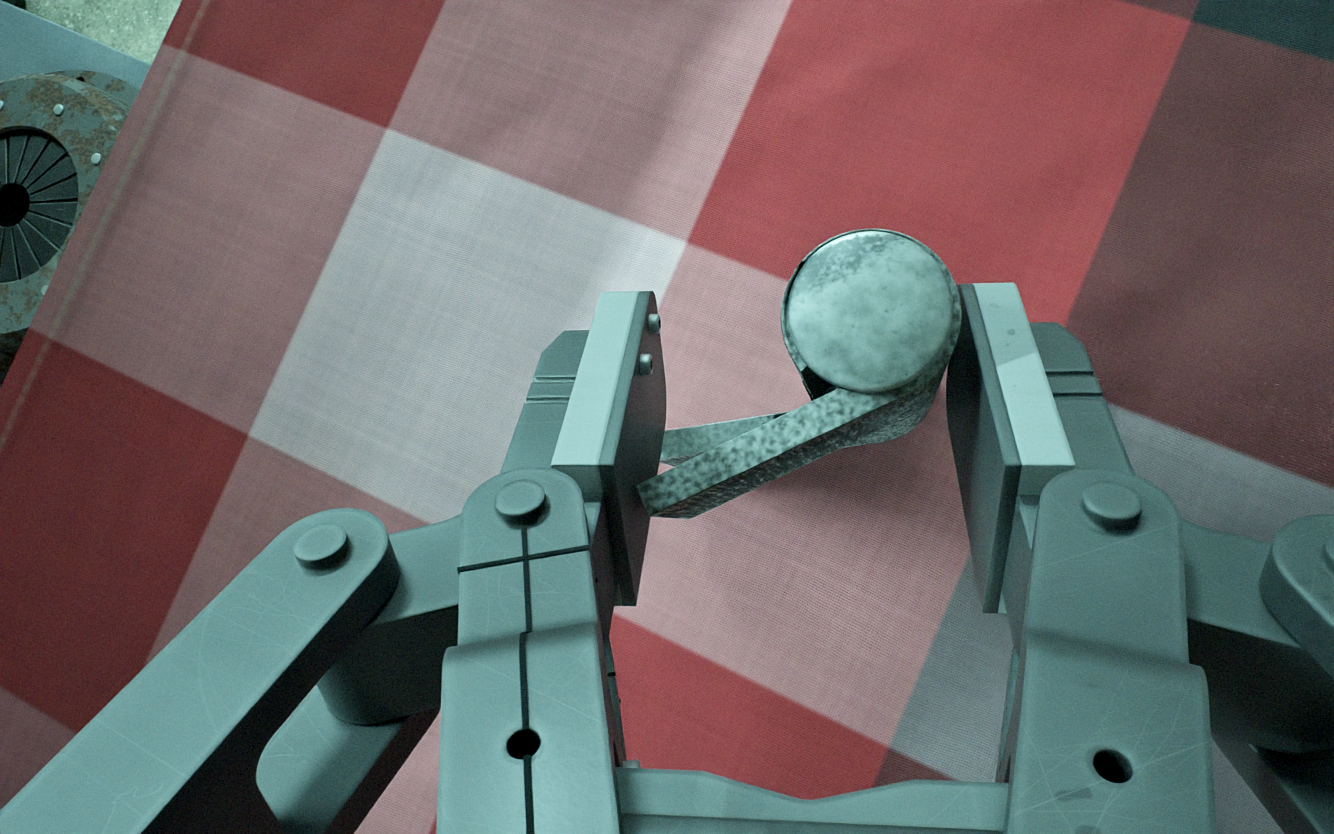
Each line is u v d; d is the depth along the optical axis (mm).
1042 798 65
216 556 183
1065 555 87
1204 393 153
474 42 187
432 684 101
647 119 178
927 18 170
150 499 188
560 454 105
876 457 162
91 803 76
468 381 178
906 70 170
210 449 187
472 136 184
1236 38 159
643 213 176
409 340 181
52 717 186
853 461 163
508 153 182
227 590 93
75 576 189
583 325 175
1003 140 165
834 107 171
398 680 99
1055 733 68
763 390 167
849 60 172
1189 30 161
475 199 182
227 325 189
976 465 115
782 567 163
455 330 180
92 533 189
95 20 1116
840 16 173
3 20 888
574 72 182
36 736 186
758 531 164
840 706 158
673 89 178
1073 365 117
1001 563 107
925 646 157
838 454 163
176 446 188
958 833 70
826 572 161
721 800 74
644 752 163
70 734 184
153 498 188
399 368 181
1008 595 105
